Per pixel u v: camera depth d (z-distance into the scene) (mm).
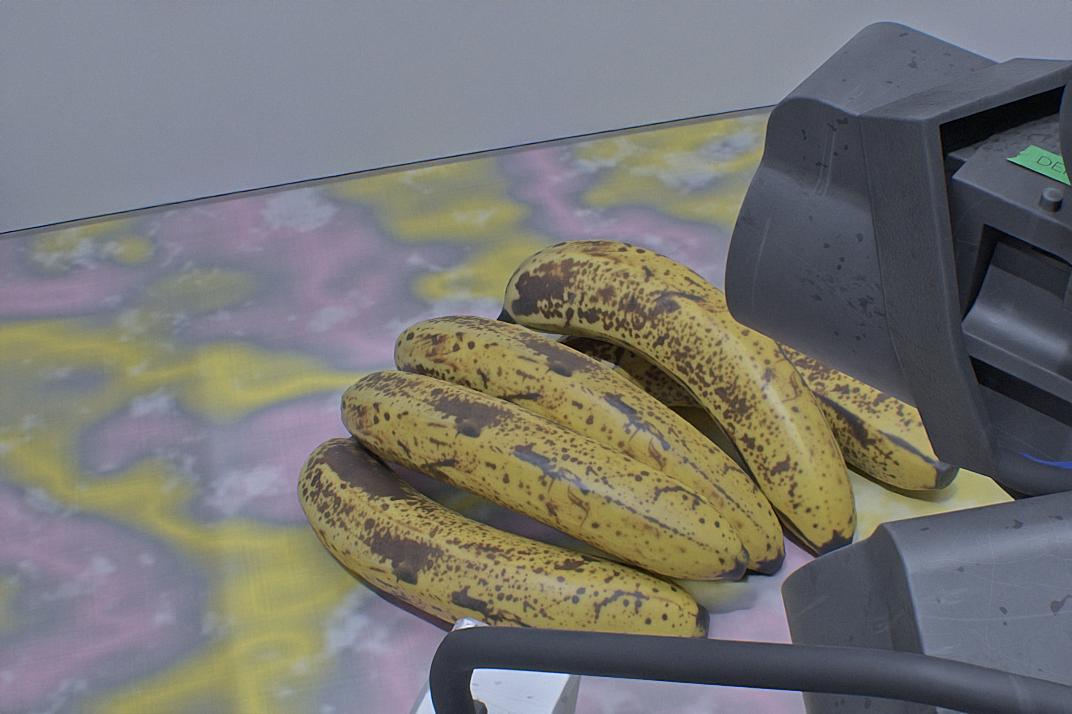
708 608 712
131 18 871
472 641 309
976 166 369
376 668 699
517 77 931
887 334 394
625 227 897
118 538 758
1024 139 376
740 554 678
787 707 673
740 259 407
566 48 926
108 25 871
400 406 706
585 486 670
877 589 321
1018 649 299
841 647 282
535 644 303
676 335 737
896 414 738
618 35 928
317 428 802
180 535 758
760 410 720
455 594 683
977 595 301
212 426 807
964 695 271
